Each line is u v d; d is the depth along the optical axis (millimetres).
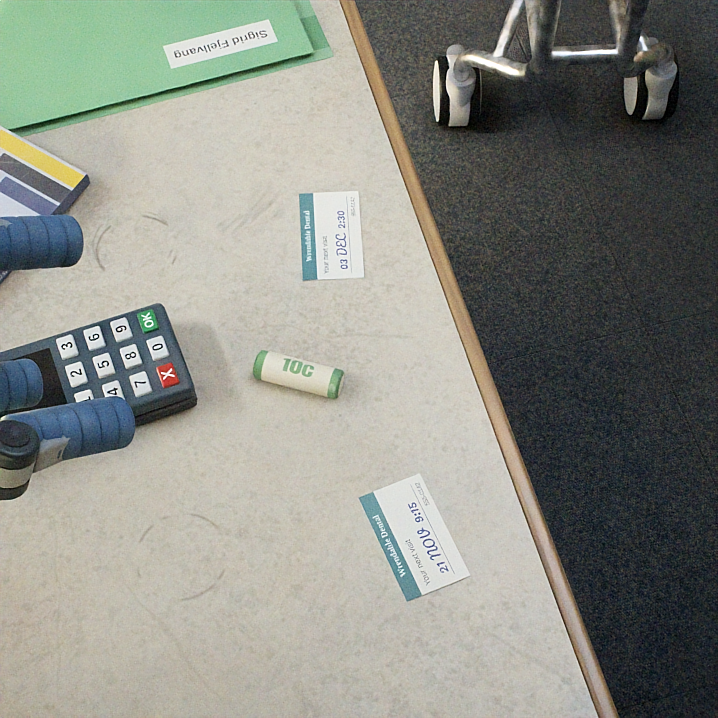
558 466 1905
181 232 1196
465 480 1079
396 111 2218
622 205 2126
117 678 1001
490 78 2252
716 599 1811
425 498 1070
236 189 1219
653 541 1851
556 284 2054
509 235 2098
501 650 1012
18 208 1183
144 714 988
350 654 1010
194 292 1165
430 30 2303
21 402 458
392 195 1216
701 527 1861
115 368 1089
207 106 1266
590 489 1888
